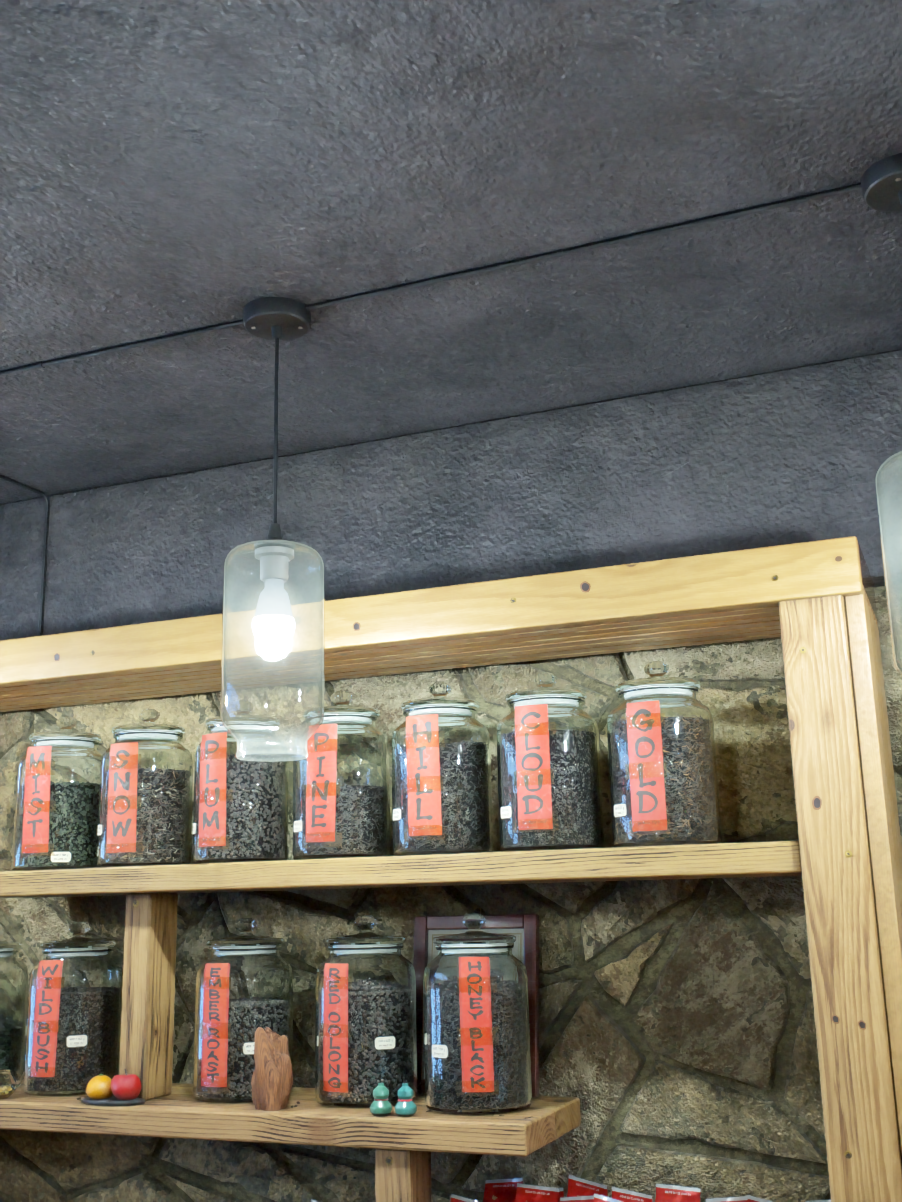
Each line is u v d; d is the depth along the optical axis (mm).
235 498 2605
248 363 2147
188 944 2494
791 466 2174
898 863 1893
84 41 1348
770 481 2183
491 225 1728
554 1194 2059
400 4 1302
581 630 2061
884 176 1591
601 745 2279
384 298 1928
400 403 2332
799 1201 1971
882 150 1577
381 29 1339
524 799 2036
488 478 2392
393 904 2332
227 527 2597
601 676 2286
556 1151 2135
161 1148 2443
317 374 2197
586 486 2312
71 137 1513
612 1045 2132
